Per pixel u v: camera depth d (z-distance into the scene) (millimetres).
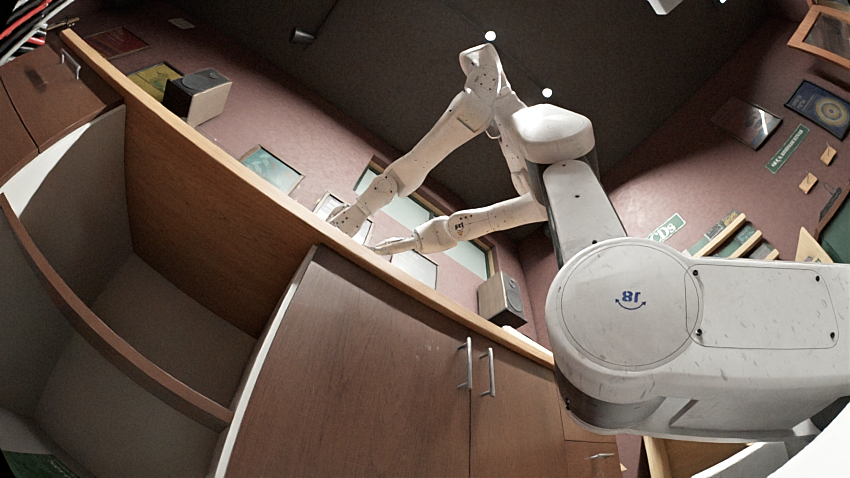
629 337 175
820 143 531
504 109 799
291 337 379
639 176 2094
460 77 2089
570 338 200
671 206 1684
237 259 589
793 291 100
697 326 147
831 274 71
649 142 2134
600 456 635
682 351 143
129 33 872
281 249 556
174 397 262
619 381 157
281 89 1865
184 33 1350
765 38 932
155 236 568
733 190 1221
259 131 1447
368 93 2207
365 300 523
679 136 1826
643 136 2189
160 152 407
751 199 1069
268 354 338
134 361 200
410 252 1746
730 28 1188
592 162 484
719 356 121
